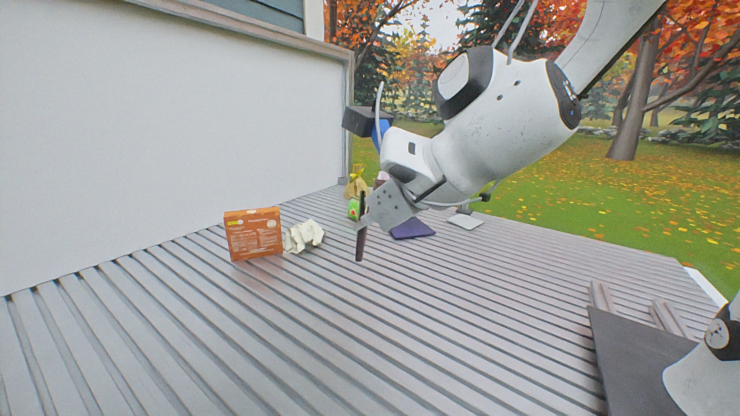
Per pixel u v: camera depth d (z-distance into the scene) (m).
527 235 0.892
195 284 0.580
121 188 0.636
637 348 0.430
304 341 0.454
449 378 0.404
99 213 0.613
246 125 0.869
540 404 0.380
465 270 0.679
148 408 0.346
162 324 0.474
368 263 0.689
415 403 0.367
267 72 0.891
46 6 0.488
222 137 0.812
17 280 0.531
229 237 0.643
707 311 0.574
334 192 1.236
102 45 0.558
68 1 0.508
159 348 0.429
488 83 0.267
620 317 0.495
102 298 0.527
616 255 0.796
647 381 0.376
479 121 0.255
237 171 0.878
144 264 0.641
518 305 0.564
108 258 0.645
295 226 0.763
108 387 0.368
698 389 0.332
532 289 0.620
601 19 0.297
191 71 0.705
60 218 0.562
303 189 1.158
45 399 0.361
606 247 0.836
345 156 1.338
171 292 0.569
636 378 0.380
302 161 1.116
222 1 0.832
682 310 0.580
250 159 0.909
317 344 0.450
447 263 0.706
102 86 0.572
